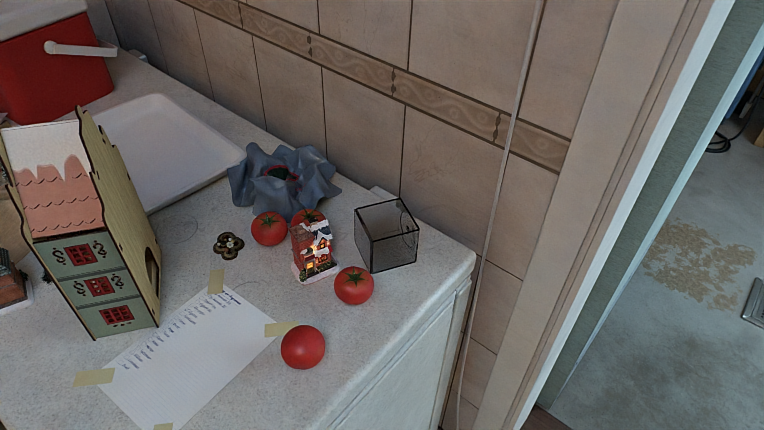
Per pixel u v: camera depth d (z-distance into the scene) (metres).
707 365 1.683
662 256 2.031
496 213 0.893
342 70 0.957
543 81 0.702
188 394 0.650
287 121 1.168
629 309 1.839
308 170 0.909
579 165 0.722
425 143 0.916
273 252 0.829
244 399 0.648
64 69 1.052
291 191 0.876
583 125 0.686
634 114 0.633
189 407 0.637
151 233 0.776
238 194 0.908
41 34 0.988
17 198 0.555
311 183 0.883
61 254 0.591
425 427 1.176
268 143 1.042
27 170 0.557
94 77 1.113
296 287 0.779
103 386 0.654
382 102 0.932
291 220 0.871
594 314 1.218
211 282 0.780
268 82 1.135
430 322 0.824
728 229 2.154
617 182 0.711
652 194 0.961
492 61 0.737
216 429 0.619
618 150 0.672
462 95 0.808
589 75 0.655
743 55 0.752
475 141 0.838
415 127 0.911
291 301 0.760
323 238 0.750
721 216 2.212
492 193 0.875
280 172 0.939
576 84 0.673
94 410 0.632
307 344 0.652
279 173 0.939
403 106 0.903
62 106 1.080
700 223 2.176
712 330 1.783
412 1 0.774
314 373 0.677
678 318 1.816
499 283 0.988
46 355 0.684
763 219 2.206
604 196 0.735
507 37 0.702
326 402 0.649
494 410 1.231
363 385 0.698
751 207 2.260
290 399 0.650
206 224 0.870
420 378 0.926
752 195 2.320
